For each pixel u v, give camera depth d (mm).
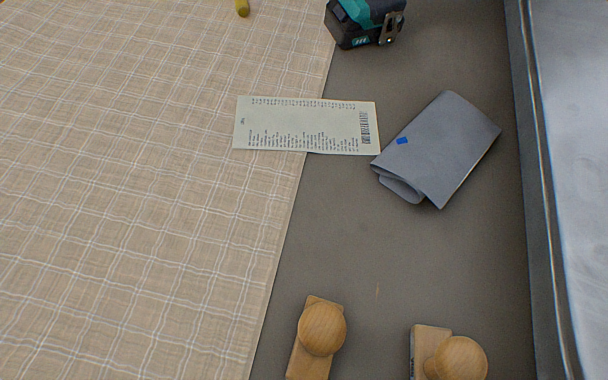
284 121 401
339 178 372
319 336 228
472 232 351
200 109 402
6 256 314
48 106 393
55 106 393
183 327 295
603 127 328
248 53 448
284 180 365
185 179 360
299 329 236
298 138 390
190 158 371
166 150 375
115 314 296
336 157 384
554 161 306
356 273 325
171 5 486
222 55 444
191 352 286
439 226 352
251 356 287
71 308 296
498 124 418
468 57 470
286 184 363
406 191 366
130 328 292
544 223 294
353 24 435
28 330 287
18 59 423
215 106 406
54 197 343
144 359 282
